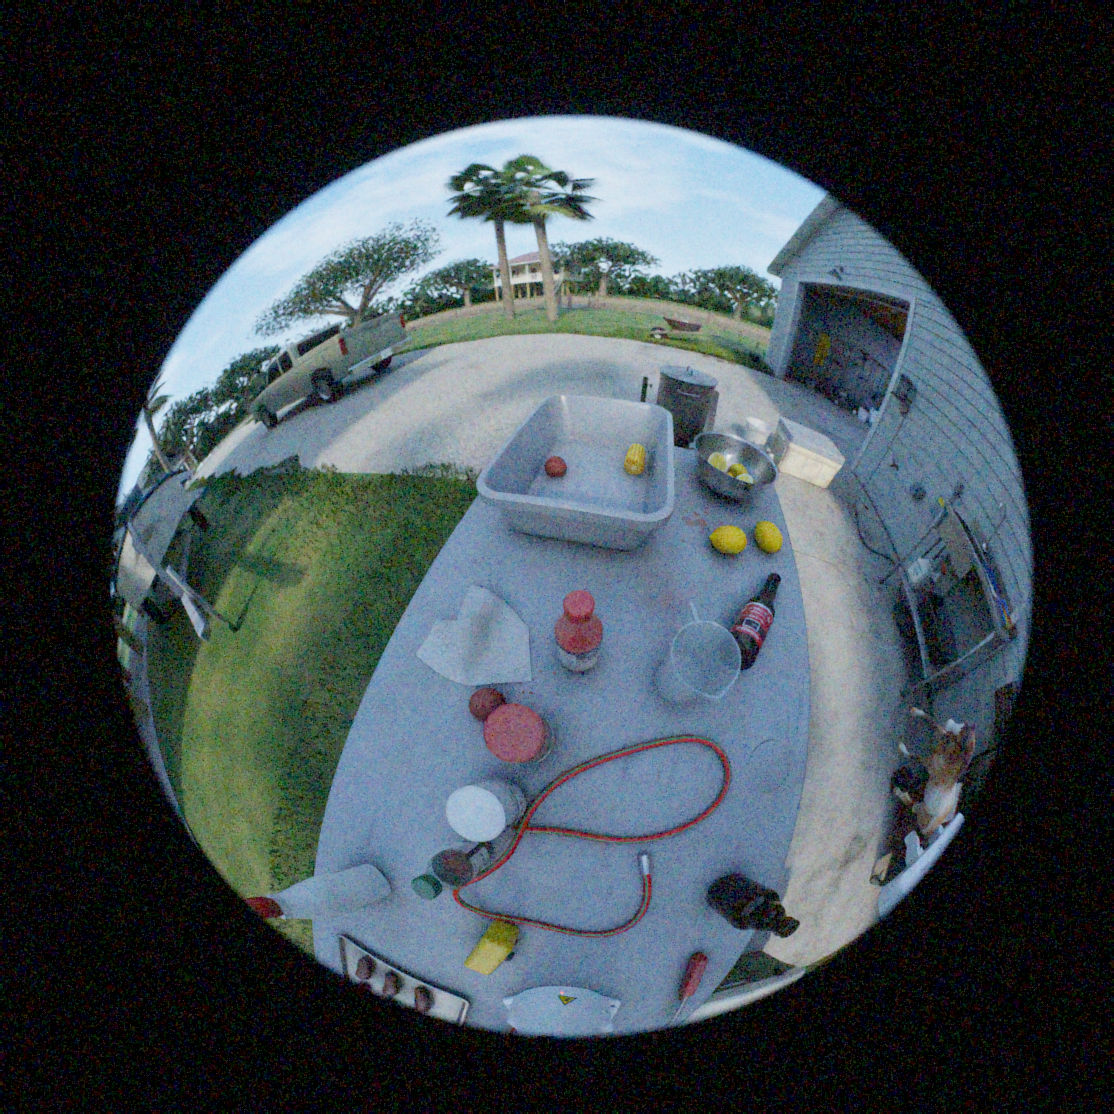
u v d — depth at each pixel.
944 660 0.601
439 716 0.380
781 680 0.393
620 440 0.747
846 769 0.751
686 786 0.318
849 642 1.128
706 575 0.515
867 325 2.207
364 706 0.377
